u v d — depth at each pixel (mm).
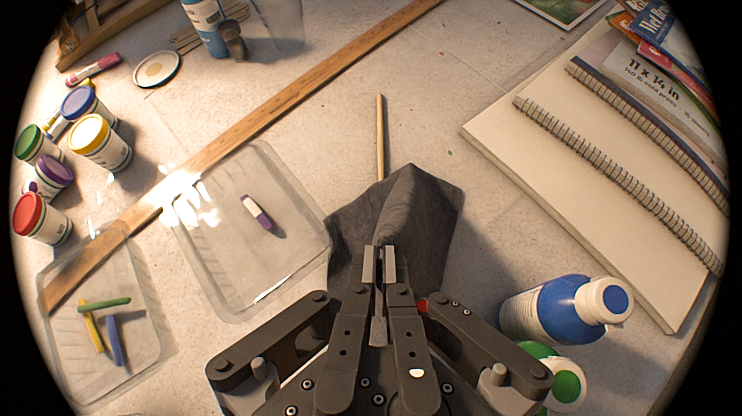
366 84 476
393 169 412
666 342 304
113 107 491
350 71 489
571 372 164
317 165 420
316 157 425
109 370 321
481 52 495
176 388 313
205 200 406
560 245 359
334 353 107
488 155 405
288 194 404
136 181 426
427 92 463
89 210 410
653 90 370
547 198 367
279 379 124
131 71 526
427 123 440
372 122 446
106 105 495
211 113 468
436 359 113
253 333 121
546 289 229
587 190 369
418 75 478
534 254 357
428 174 386
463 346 124
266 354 115
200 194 411
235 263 370
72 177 429
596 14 535
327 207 394
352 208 374
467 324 125
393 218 227
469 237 369
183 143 448
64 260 379
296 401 97
